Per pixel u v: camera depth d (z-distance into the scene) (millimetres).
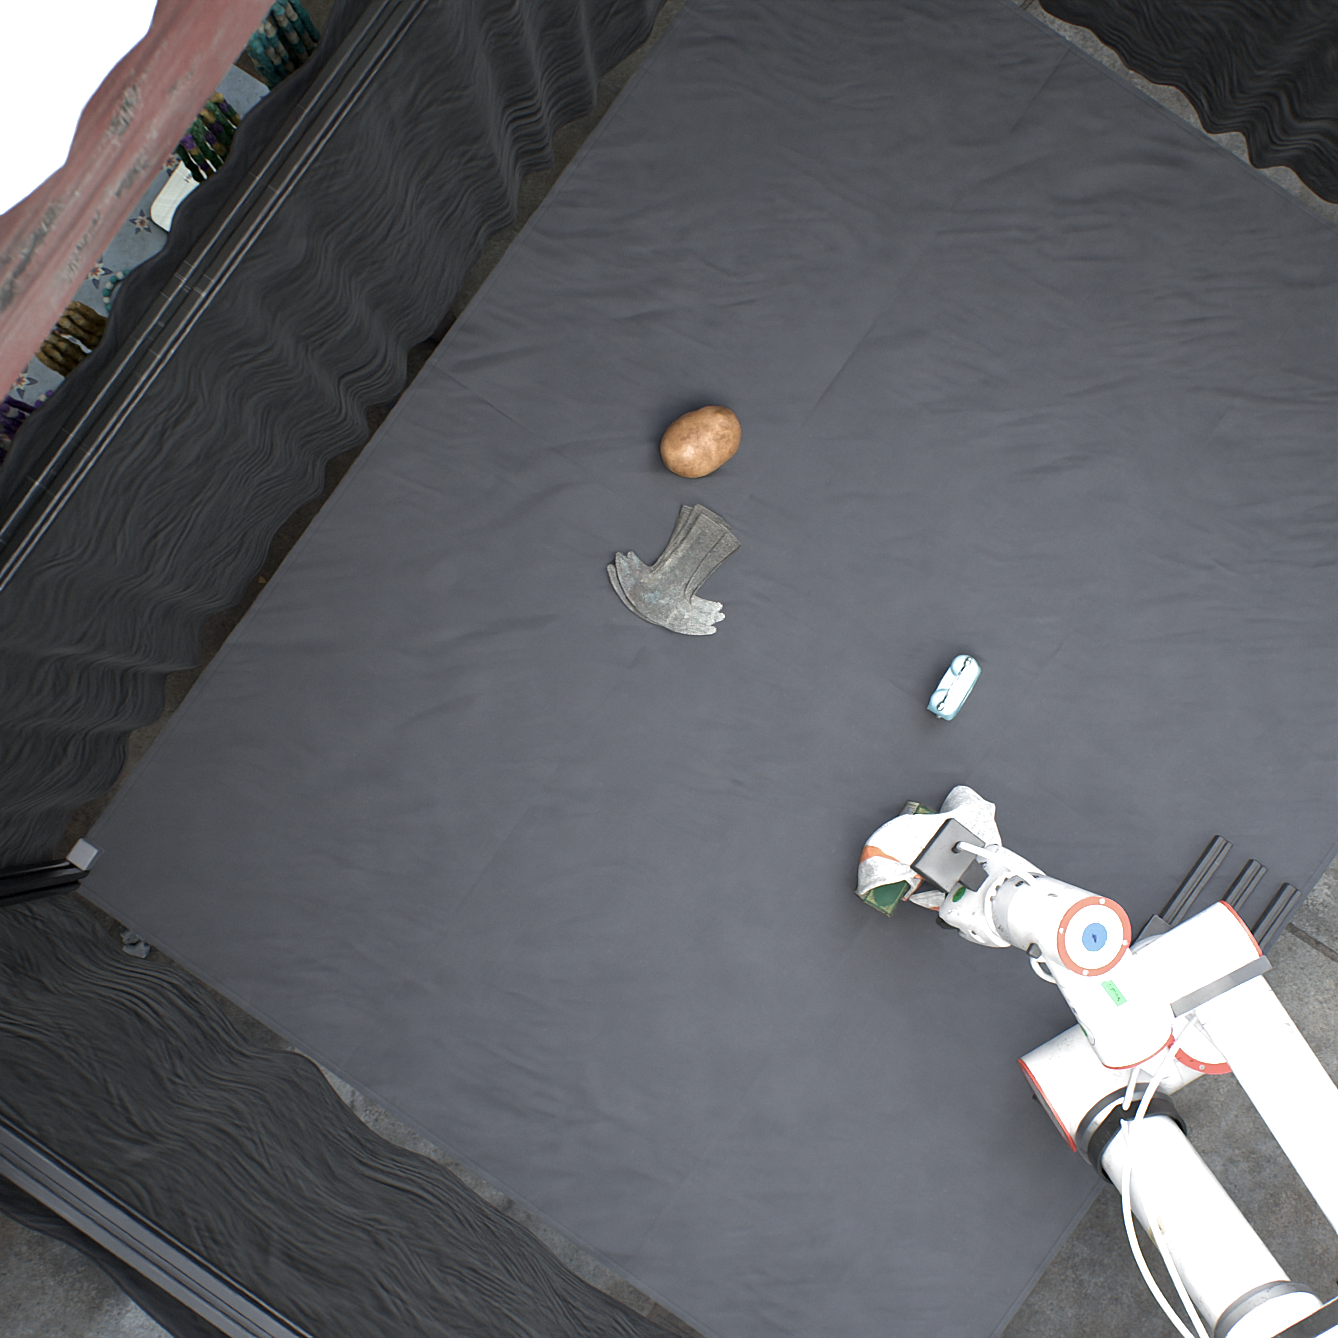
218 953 2493
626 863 2496
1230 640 2504
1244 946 2048
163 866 2497
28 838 2365
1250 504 2510
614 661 2505
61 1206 1573
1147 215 2523
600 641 2506
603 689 2504
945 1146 2484
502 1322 2090
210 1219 1829
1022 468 2512
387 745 2502
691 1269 2479
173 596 2265
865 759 2500
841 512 2511
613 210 2524
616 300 2520
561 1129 2485
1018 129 2527
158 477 1962
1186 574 2507
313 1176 2160
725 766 2500
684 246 2523
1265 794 2498
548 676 2504
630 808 2499
